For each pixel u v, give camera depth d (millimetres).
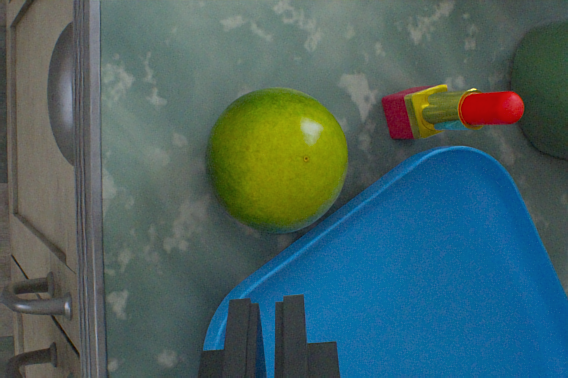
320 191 299
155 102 326
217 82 336
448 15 382
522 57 389
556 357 418
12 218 1002
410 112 349
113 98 319
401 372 380
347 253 364
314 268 358
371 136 368
